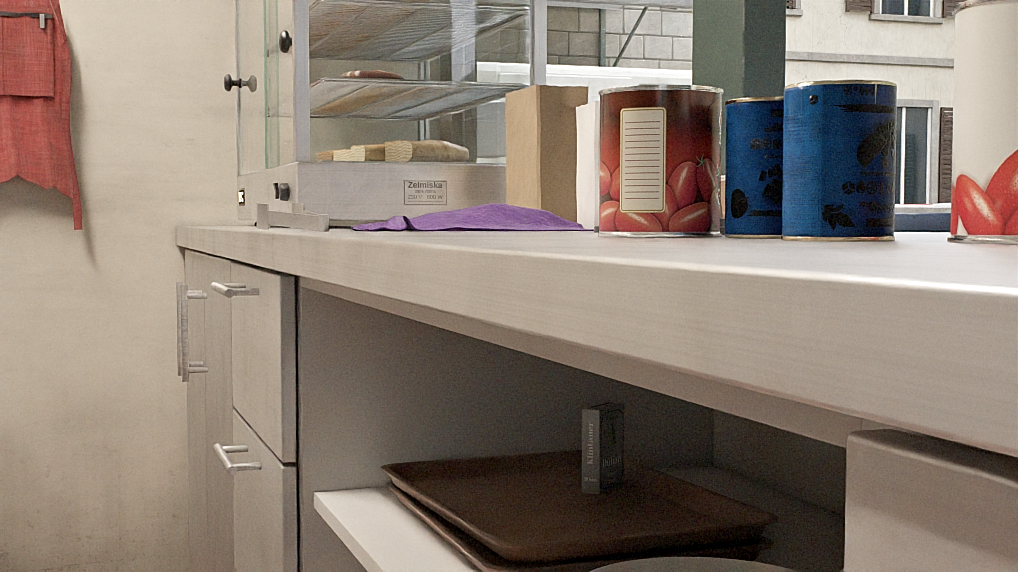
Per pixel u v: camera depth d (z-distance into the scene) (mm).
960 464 337
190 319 2532
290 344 1441
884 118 853
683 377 532
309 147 1922
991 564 325
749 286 409
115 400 2626
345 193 1943
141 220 2622
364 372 1448
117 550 2645
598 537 1070
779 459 1446
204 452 2310
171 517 2676
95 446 2619
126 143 2603
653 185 1014
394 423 1463
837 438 425
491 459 1428
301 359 1426
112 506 2637
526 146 1828
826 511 1342
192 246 2291
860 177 848
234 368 1853
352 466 1450
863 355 350
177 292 2285
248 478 1726
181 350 2206
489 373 1496
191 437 2562
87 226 2589
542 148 1786
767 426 1469
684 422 1580
